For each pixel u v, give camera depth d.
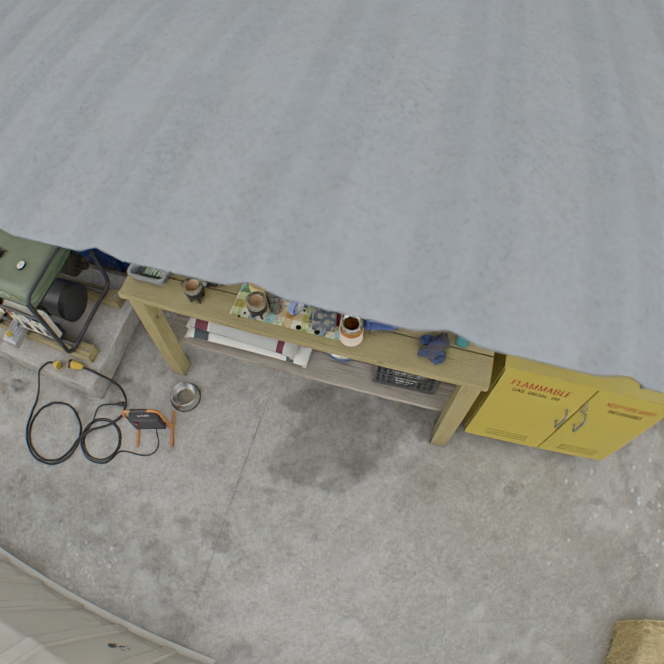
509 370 2.046
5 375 2.992
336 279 0.598
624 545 2.394
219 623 2.262
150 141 0.690
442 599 2.327
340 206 0.638
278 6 0.843
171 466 2.717
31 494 2.578
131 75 0.784
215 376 3.008
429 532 2.524
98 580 2.343
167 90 0.755
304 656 2.177
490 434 2.674
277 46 0.784
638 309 0.549
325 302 0.587
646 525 2.441
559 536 2.465
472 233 0.596
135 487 2.644
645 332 0.545
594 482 2.614
